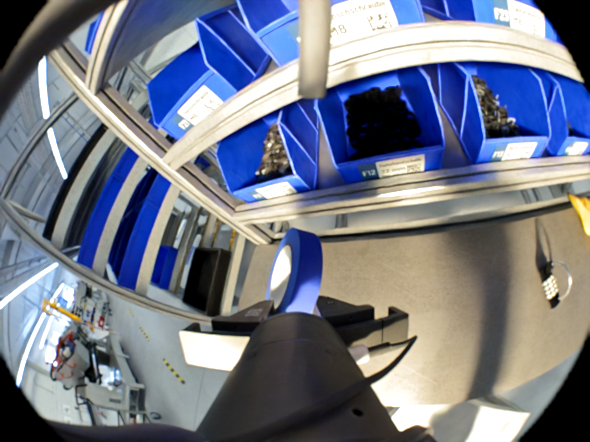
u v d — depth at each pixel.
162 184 0.701
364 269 0.300
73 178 0.350
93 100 0.136
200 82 0.156
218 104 0.189
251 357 0.051
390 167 0.217
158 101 0.209
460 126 0.177
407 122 0.244
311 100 0.362
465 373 0.112
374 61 0.096
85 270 0.328
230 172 0.337
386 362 0.194
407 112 0.245
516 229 0.156
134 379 1.272
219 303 0.875
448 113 0.205
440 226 0.283
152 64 3.900
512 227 0.163
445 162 0.205
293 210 0.297
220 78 0.156
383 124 0.266
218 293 0.883
